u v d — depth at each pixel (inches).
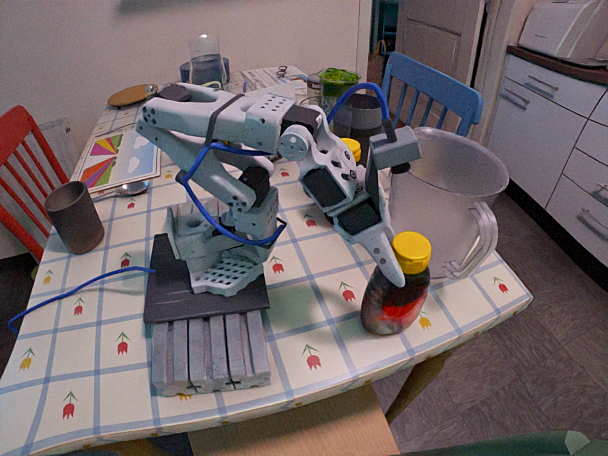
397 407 30.96
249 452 20.12
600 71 43.40
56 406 11.66
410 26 83.39
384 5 145.04
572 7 45.77
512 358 42.41
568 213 54.33
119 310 16.03
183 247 13.90
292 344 15.00
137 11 36.89
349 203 11.02
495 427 34.87
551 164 56.28
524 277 54.43
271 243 14.30
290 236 20.40
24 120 27.17
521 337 44.99
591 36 48.81
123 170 26.14
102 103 43.61
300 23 45.87
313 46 49.06
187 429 12.39
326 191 10.65
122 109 38.10
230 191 11.90
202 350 12.99
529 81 55.82
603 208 46.72
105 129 33.63
